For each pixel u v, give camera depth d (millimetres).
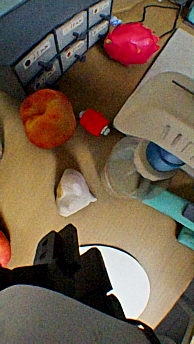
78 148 275
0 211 252
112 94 294
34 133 206
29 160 268
